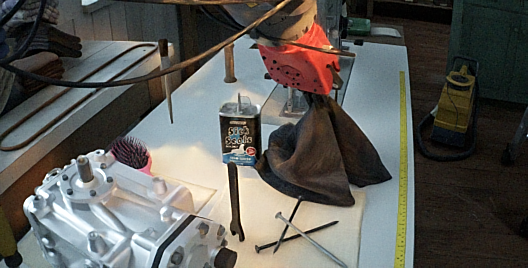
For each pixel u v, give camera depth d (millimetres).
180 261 412
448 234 1645
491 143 2286
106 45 1211
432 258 1530
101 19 1483
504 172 2016
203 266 457
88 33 1420
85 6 1354
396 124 909
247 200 689
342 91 1068
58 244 473
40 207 448
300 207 671
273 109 983
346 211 657
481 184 1939
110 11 1529
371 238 599
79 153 883
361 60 1271
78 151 878
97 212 448
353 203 665
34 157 697
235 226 597
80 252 445
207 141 860
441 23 4752
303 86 610
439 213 1773
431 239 1629
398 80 1131
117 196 479
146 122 937
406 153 803
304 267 554
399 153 804
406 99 1022
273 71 616
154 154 818
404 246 578
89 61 1088
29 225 1193
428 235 1653
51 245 472
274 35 489
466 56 2585
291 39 507
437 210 1793
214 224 465
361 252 575
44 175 770
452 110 2154
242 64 1249
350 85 1101
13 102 857
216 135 881
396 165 768
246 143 750
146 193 493
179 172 763
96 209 449
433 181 1993
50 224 438
